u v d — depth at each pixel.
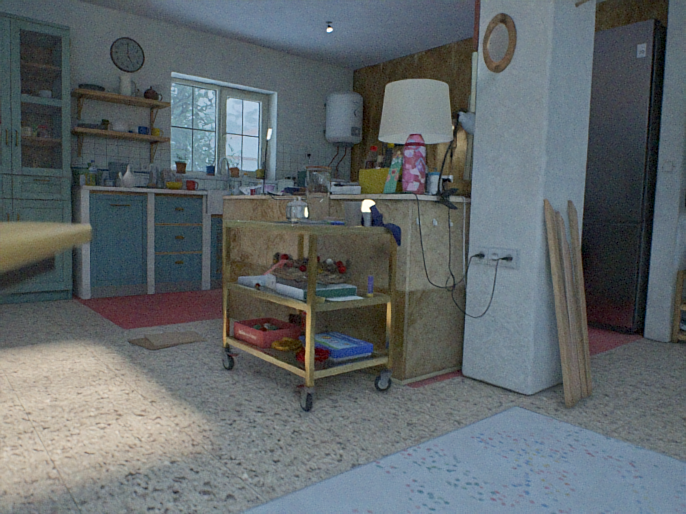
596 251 3.573
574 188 2.306
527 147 2.179
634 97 3.349
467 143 5.104
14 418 1.819
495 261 2.302
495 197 2.307
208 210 4.740
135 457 1.572
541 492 1.431
